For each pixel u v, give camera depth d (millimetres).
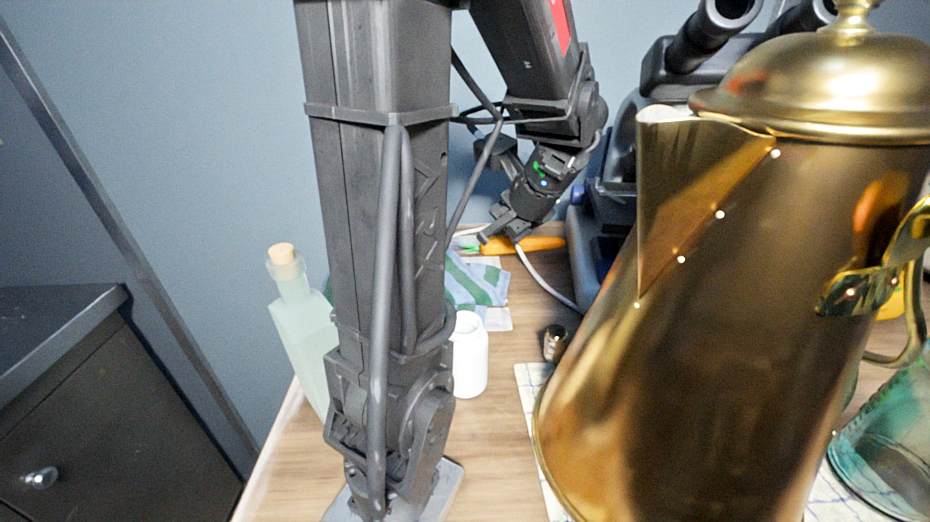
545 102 314
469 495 312
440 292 218
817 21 241
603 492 264
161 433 914
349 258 188
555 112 320
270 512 305
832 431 215
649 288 214
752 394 193
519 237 492
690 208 177
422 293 201
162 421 919
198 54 575
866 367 411
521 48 260
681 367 206
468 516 299
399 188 146
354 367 223
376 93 141
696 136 152
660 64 322
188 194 702
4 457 602
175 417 960
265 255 782
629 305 229
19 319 692
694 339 198
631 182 527
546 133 379
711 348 194
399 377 209
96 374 757
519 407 380
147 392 878
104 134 638
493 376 414
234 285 824
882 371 406
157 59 577
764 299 175
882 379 397
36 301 737
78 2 536
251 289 831
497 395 393
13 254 768
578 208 620
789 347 180
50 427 670
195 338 912
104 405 772
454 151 667
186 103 614
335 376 232
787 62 156
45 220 726
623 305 234
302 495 315
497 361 431
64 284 813
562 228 692
